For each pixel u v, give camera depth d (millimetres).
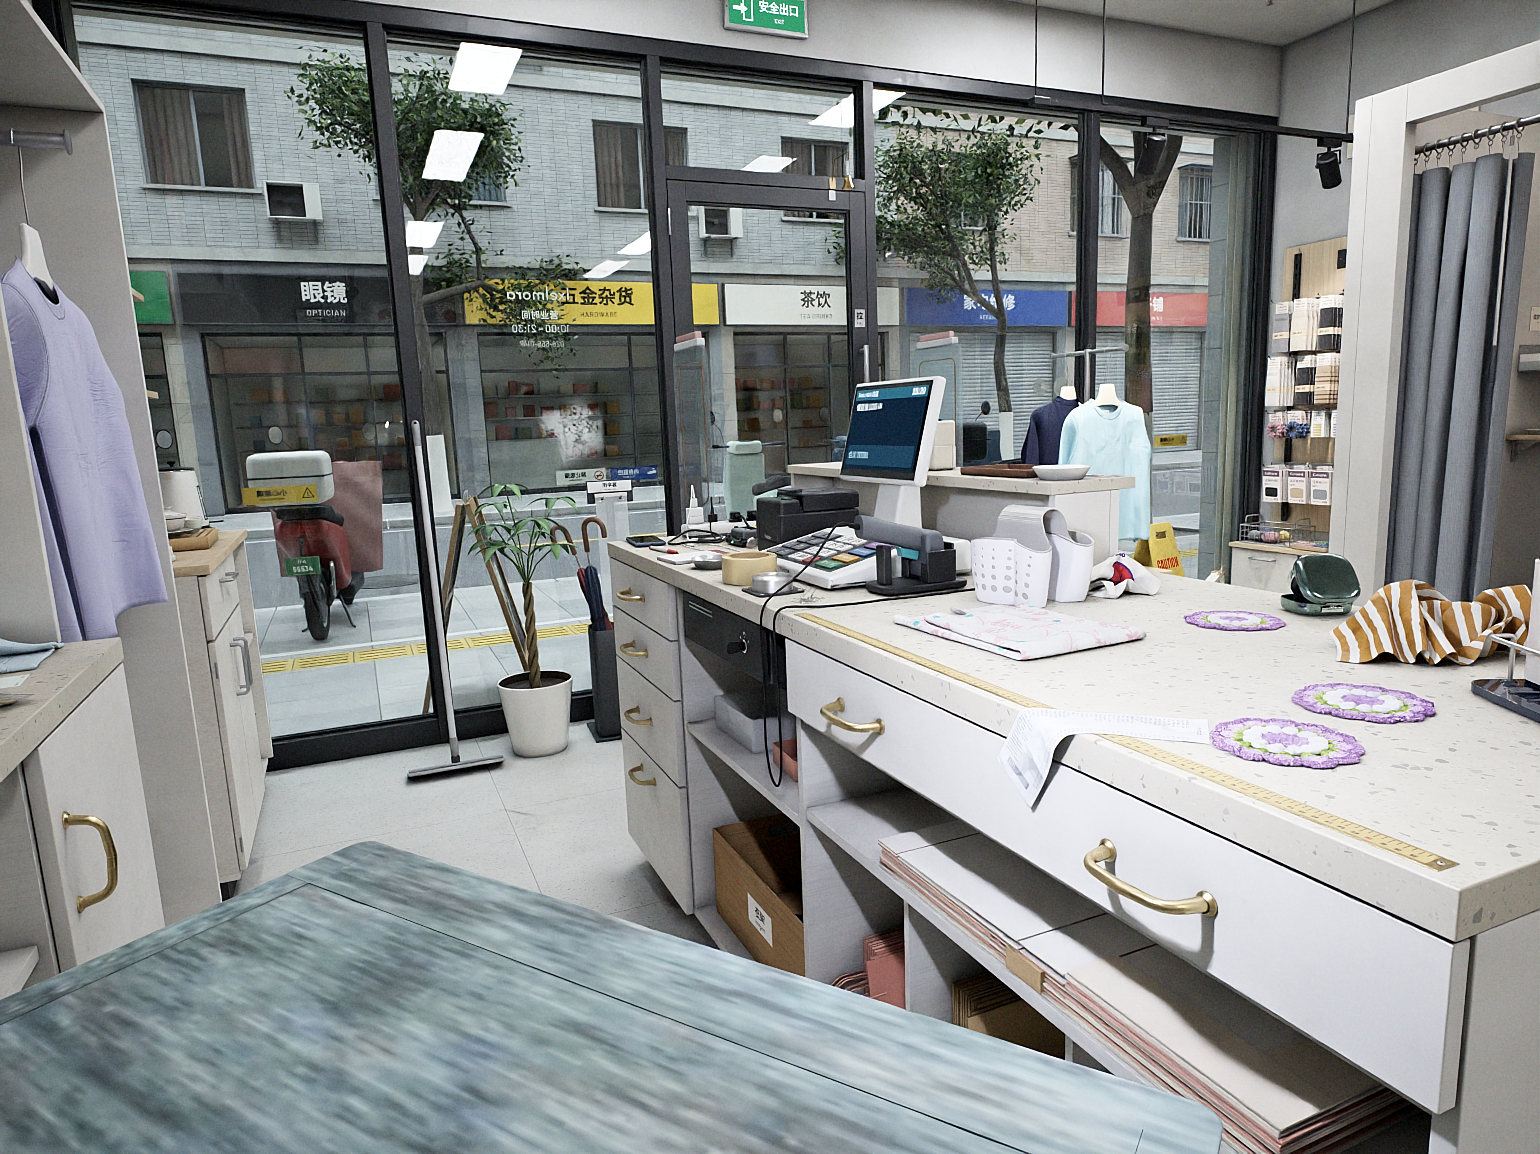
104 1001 519
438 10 3342
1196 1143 389
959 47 4186
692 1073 443
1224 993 955
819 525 2038
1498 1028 619
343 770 3456
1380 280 3264
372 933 578
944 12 4133
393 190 3373
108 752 1364
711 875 2164
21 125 1865
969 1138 397
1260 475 5329
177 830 2149
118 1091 446
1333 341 4698
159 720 2104
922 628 1312
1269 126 3732
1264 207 5078
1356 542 3440
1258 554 5024
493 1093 435
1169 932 807
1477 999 604
